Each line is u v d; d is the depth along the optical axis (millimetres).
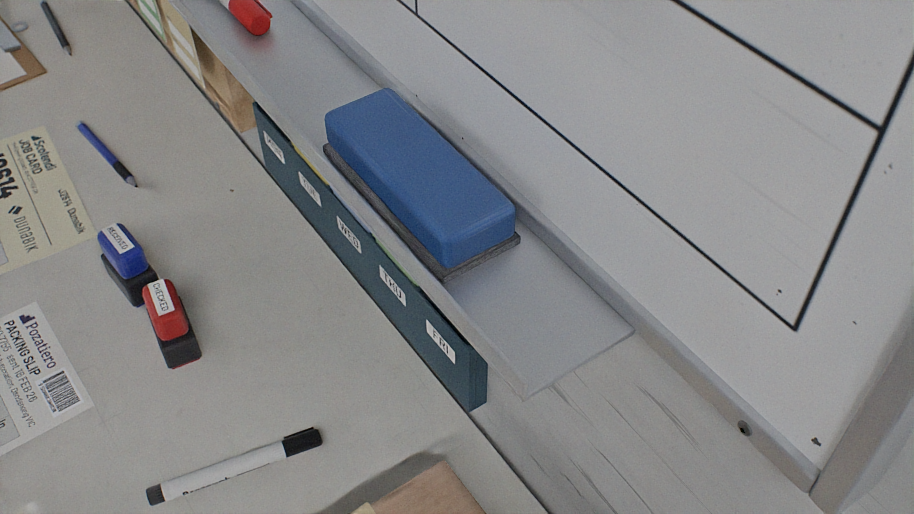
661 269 413
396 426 781
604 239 443
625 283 444
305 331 851
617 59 374
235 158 1016
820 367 352
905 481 375
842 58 282
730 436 469
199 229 942
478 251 462
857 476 353
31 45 1166
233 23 623
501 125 479
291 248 923
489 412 754
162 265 908
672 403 503
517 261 473
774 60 304
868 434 337
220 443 771
